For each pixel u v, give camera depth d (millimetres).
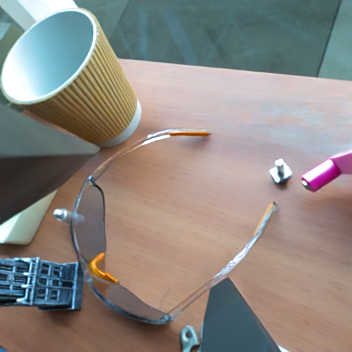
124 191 326
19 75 303
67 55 331
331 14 1602
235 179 288
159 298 271
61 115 278
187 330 249
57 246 329
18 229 321
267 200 271
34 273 250
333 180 258
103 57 268
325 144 272
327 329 221
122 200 322
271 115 301
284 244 252
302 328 227
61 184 106
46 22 301
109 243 308
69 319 292
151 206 308
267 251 255
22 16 468
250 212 272
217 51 1772
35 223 340
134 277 286
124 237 305
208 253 271
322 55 1531
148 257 289
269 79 317
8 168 52
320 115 284
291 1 1725
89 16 274
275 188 272
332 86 290
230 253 264
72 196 347
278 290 241
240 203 278
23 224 325
